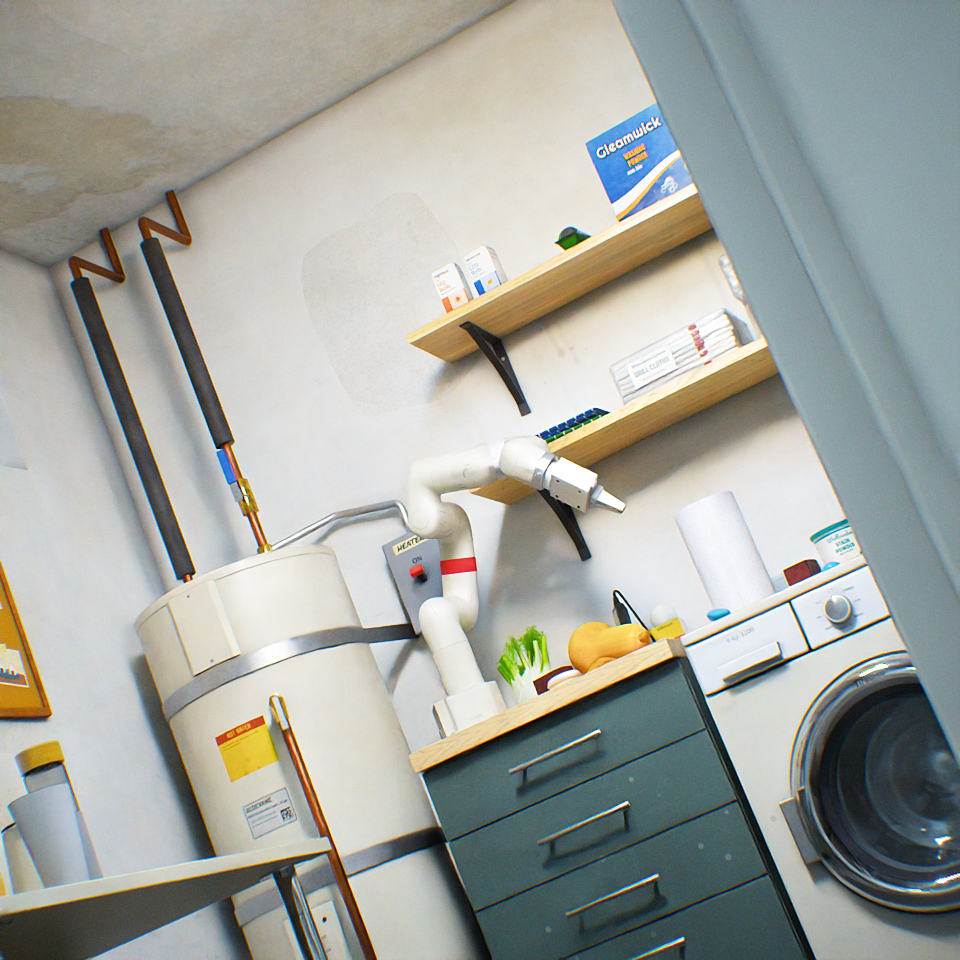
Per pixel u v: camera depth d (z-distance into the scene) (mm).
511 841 3687
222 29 3978
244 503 4166
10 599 3830
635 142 4067
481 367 4315
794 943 3484
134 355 4626
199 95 4208
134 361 4624
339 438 4417
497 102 4368
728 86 233
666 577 4119
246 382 4514
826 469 268
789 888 3391
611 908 3607
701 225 4111
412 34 4332
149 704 4206
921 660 261
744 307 4121
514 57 4365
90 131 4167
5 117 3969
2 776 3554
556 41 4333
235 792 3873
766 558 4049
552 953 3637
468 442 4307
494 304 4063
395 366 4387
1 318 4375
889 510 265
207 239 4590
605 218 4250
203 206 4603
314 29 4133
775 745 3425
